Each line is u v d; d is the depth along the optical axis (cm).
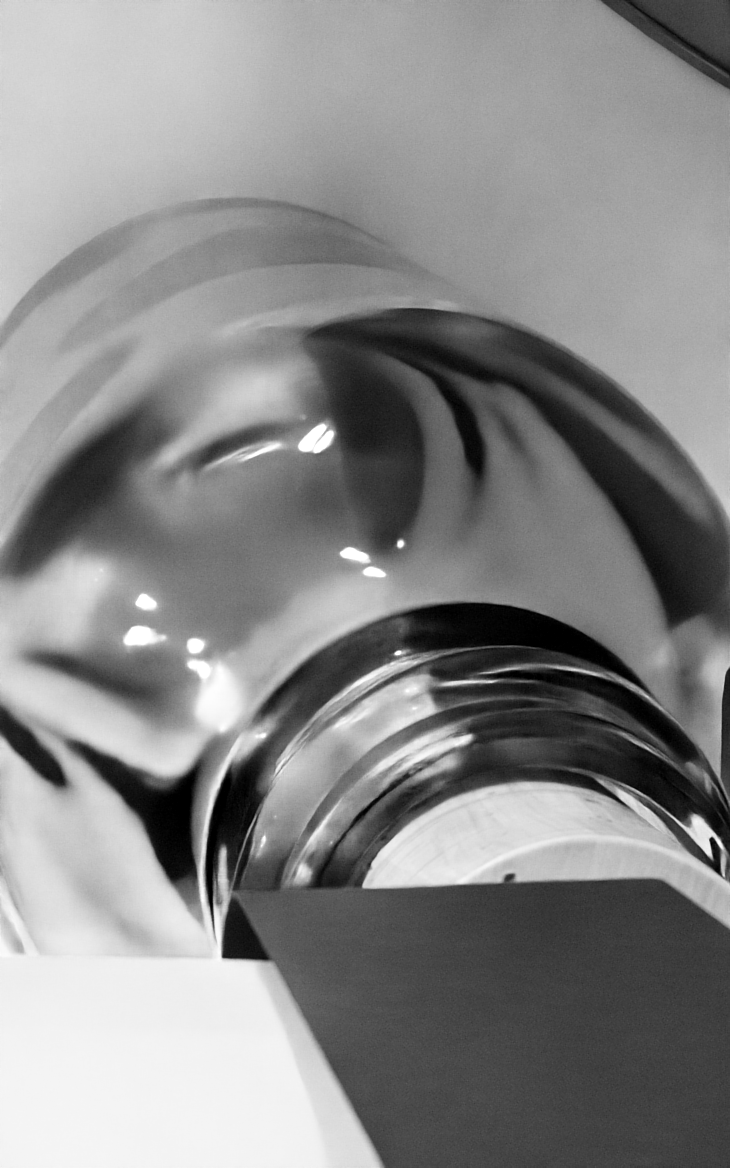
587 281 17.9
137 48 17.2
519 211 17.8
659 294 18.0
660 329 18.0
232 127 17.4
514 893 5.7
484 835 7.8
